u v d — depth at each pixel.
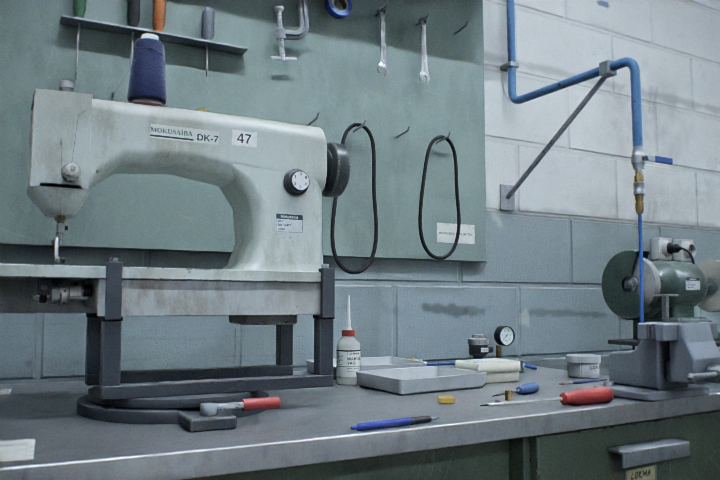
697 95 2.318
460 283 1.778
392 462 0.921
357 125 1.595
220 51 1.476
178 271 0.939
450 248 1.739
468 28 1.815
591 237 2.018
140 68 0.996
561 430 0.984
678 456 1.078
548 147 1.727
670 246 2.104
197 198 1.431
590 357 1.387
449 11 1.787
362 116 1.638
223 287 0.973
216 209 1.450
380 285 1.661
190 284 0.951
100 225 1.334
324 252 1.566
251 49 1.511
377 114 1.659
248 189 1.032
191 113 0.998
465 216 1.768
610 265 1.786
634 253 1.720
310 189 1.076
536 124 1.941
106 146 0.931
